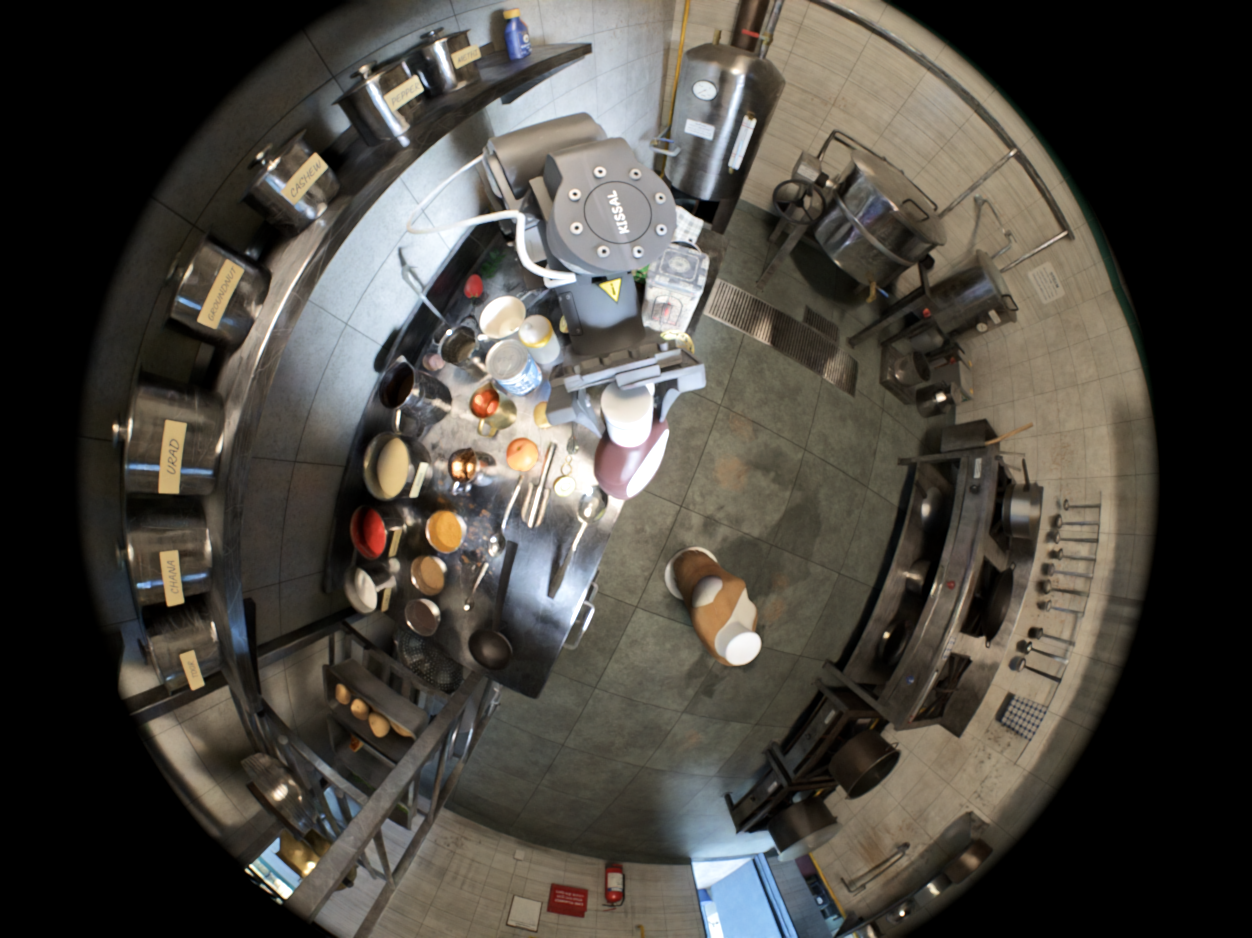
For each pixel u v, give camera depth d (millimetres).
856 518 1492
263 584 335
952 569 854
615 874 1024
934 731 677
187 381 113
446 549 613
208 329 88
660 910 679
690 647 1461
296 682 410
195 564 103
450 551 599
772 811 1192
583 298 180
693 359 206
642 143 1091
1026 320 576
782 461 1505
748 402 1518
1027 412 700
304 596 472
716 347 1531
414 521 643
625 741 1430
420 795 1271
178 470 78
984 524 728
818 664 1451
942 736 601
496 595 637
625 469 314
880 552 1483
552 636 633
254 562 311
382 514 570
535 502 641
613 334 195
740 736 1428
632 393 234
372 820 158
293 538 426
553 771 1412
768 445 1509
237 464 149
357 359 482
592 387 657
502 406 572
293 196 100
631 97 689
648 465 349
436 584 621
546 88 387
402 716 466
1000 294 500
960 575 791
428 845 821
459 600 635
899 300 1333
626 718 1439
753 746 1423
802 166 748
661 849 1353
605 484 346
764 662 1455
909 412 1525
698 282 477
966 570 764
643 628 1466
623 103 690
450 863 746
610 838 1367
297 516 431
